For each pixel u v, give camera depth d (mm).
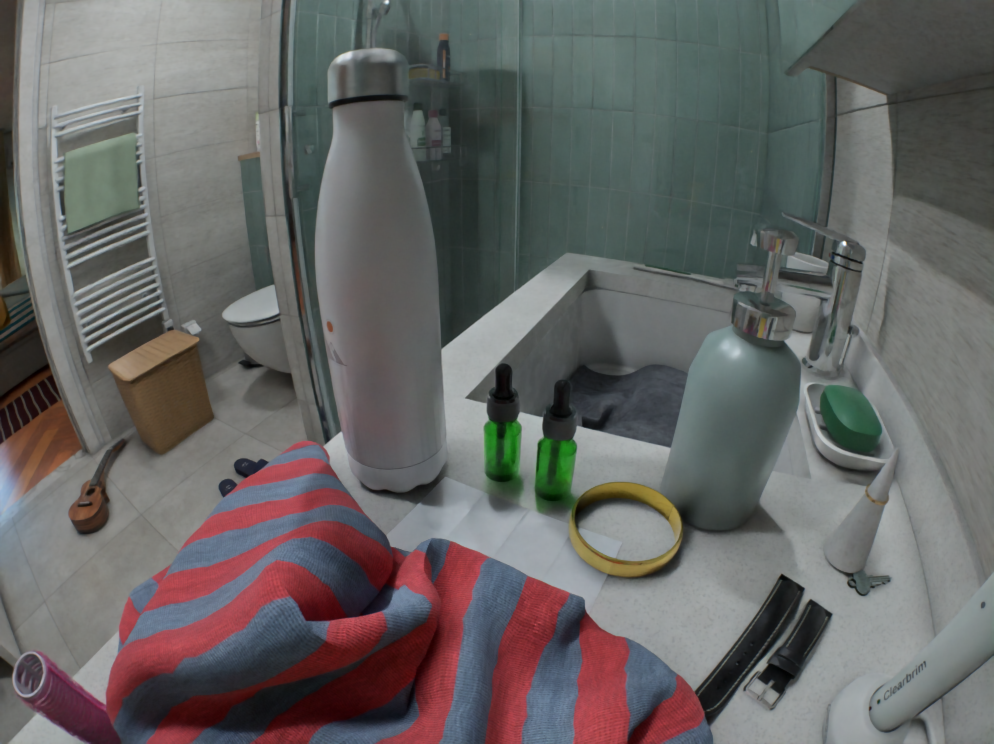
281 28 843
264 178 1081
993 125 122
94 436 1505
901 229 328
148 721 108
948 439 214
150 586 192
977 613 68
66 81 873
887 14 130
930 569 178
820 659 162
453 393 406
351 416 262
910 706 83
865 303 438
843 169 515
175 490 1398
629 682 152
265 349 1781
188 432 1692
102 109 1129
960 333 211
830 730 116
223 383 2103
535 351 563
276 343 1791
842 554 210
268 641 124
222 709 132
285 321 1288
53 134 905
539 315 568
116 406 1626
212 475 1496
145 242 1618
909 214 304
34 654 82
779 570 223
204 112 1673
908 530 224
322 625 136
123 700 103
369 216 207
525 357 533
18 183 870
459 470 316
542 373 597
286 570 148
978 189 164
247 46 1719
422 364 255
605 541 258
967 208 187
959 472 188
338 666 135
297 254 1155
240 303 1810
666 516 271
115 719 97
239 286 2244
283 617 127
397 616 153
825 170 576
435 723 135
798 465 333
